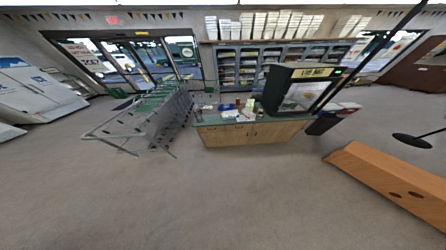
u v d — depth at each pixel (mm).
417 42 3666
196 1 1970
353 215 1066
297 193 1240
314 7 2681
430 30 3423
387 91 3994
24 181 1434
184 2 1977
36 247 936
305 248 897
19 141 2114
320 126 1812
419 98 3396
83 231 1014
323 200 1177
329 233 966
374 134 2046
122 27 2762
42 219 1096
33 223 1071
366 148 1263
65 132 2326
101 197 1252
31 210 1162
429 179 954
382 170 1048
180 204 1176
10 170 1578
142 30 2759
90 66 3509
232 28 2645
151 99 1878
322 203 1154
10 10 2356
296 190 1266
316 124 1849
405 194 1002
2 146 2007
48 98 2633
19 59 2308
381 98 3465
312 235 958
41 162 1684
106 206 1177
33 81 2431
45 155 1801
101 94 4295
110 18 2587
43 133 2315
